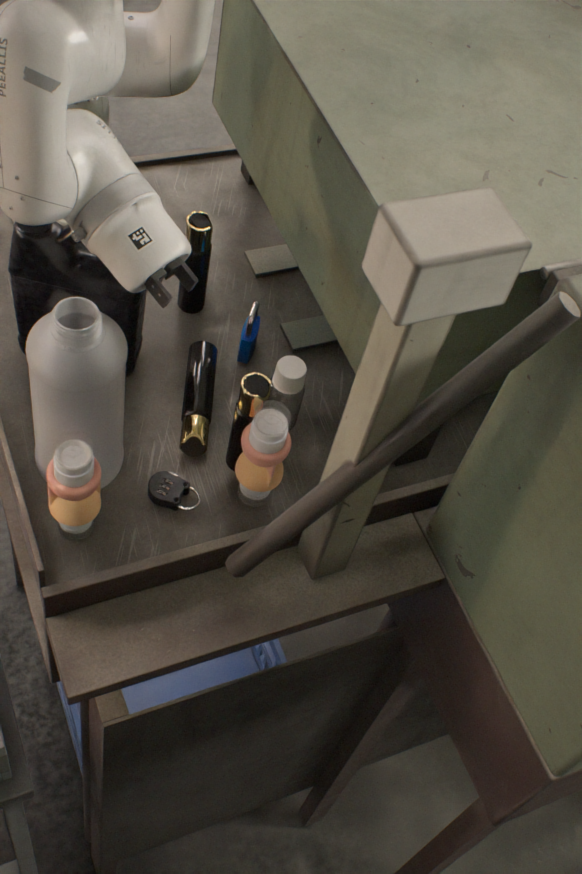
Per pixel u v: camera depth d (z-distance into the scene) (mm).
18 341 1032
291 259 1197
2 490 1172
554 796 1027
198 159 1285
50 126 754
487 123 947
